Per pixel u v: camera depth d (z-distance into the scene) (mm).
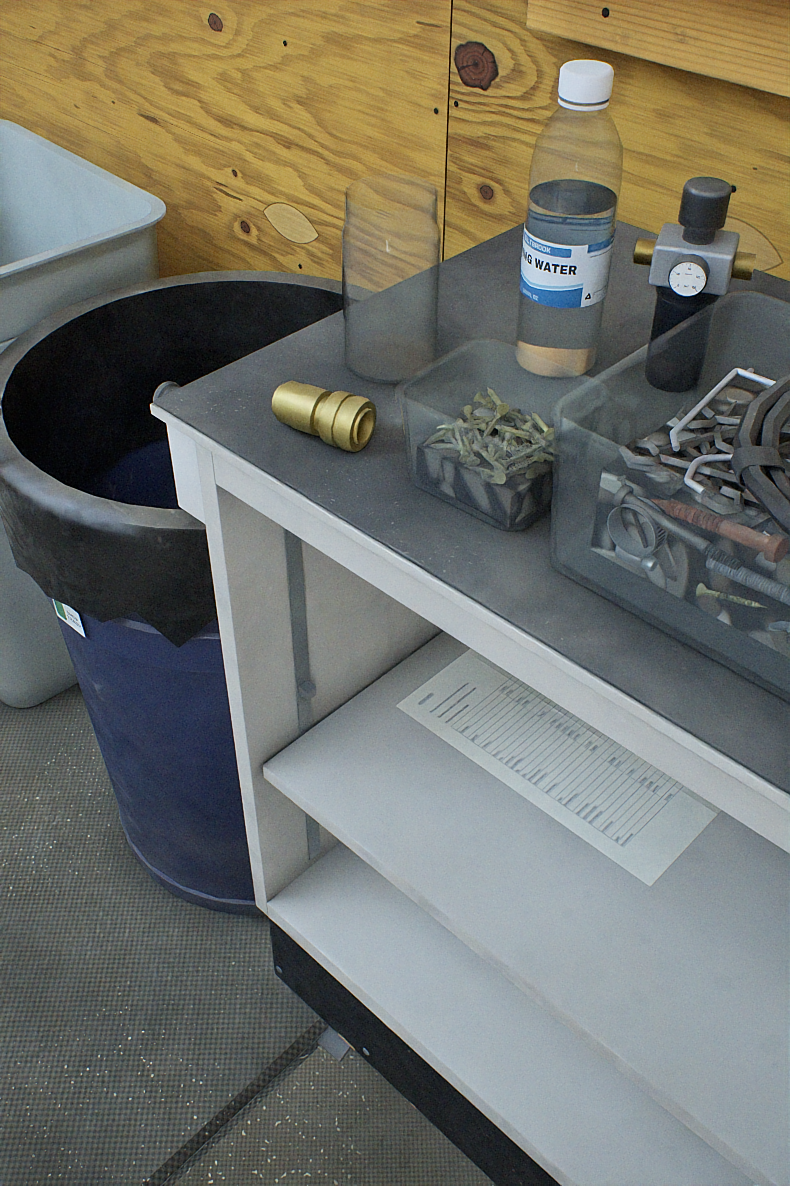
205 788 1319
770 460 571
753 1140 810
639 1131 1029
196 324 1397
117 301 1336
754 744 598
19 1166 1269
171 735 1263
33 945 1473
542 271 812
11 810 1633
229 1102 1322
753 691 626
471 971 1146
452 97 1232
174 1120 1307
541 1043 1090
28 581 1629
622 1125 1033
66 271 1401
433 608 723
